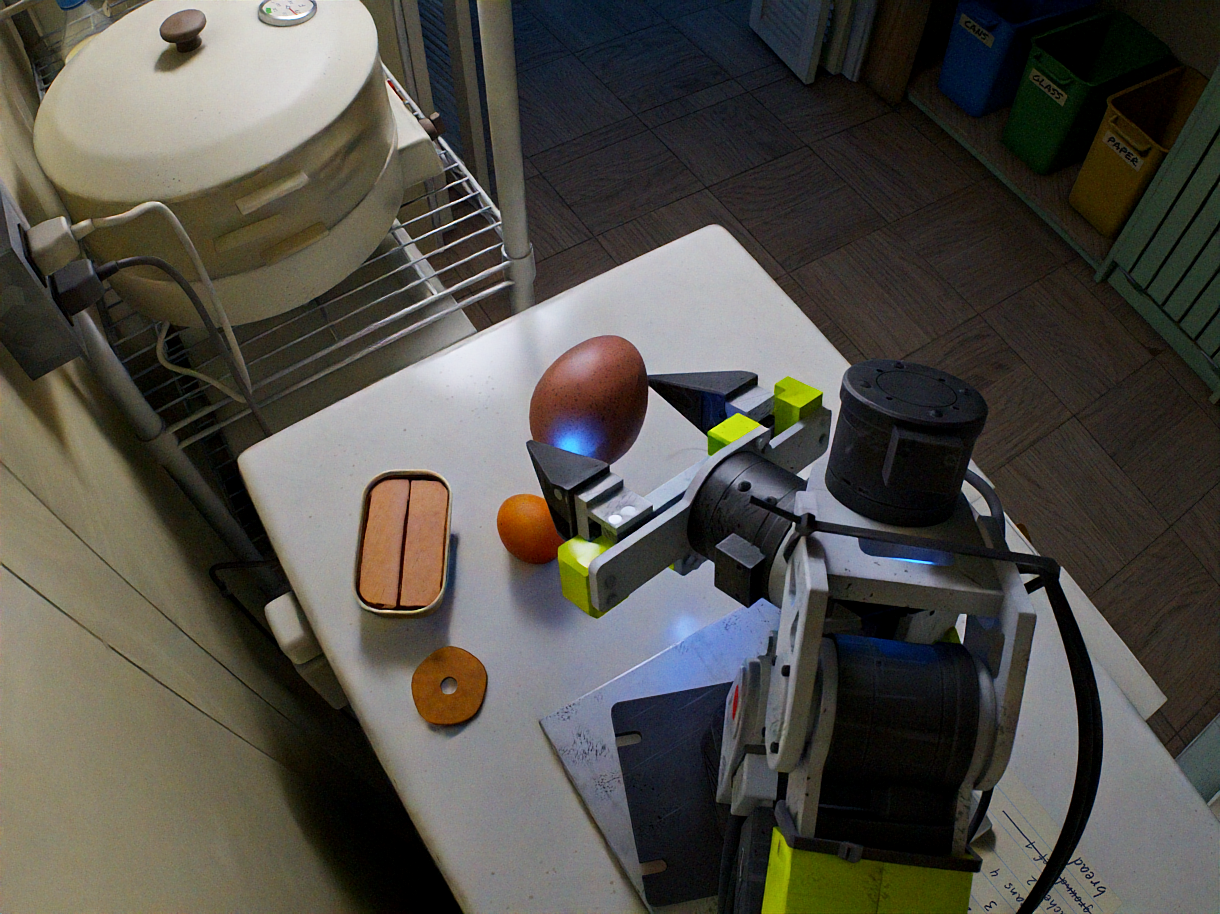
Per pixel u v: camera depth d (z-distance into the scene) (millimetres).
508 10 630
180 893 359
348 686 594
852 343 1893
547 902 529
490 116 717
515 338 731
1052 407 1827
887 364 361
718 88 2287
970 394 343
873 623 346
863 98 2289
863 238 2039
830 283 1970
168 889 349
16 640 333
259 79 690
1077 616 640
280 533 645
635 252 2000
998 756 294
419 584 607
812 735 303
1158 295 1835
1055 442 1785
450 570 634
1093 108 1920
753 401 464
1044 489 1732
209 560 900
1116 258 1896
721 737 507
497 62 664
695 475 416
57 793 298
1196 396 1853
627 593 410
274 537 646
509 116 713
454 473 671
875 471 336
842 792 401
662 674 591
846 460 346
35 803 276
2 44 953
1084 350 1903
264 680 854
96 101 684
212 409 779
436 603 598
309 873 601
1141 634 1584
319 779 847
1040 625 619
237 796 540
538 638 611
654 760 555
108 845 316
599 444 459
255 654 881
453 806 556
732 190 2102
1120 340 1921
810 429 464
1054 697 593
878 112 2263
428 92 1674
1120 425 1810
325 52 713
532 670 600
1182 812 551
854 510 348
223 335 994
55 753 315
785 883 290
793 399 463
